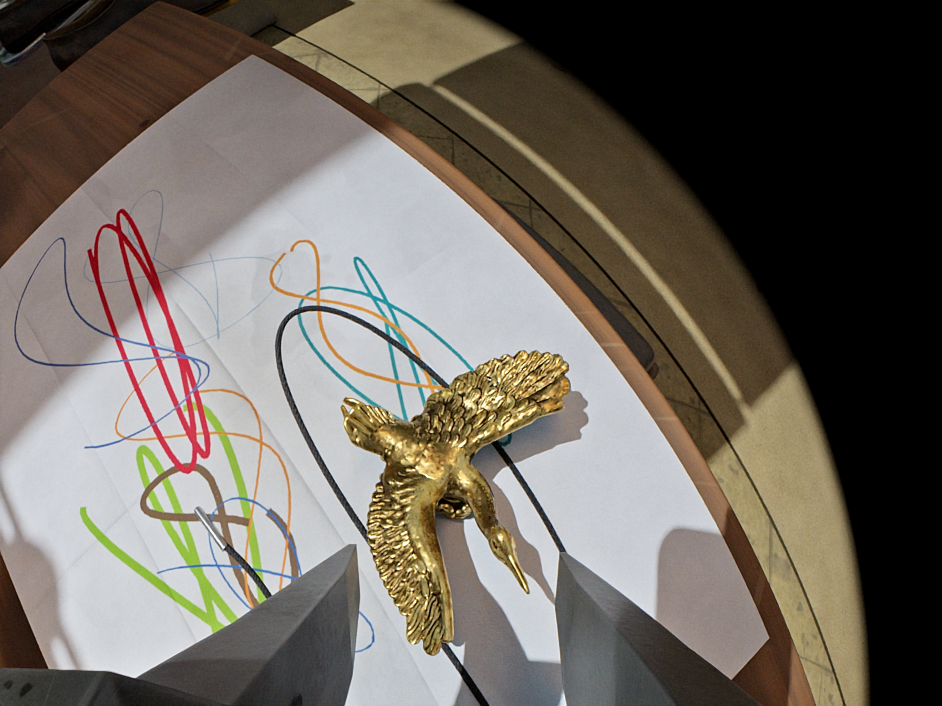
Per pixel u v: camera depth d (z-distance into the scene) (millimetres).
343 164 162
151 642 192
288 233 172
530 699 147
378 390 162
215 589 183
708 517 121
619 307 703
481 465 151
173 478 189
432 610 135
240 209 179
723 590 120
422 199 152
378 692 164
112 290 200
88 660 202
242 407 179
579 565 86
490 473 150
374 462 163
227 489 182
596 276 714
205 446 185
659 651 59
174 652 189
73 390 206
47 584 209
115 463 198
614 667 67
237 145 179
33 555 212
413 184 153
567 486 140
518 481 146
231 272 180
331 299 167
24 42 497
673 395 676
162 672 73
